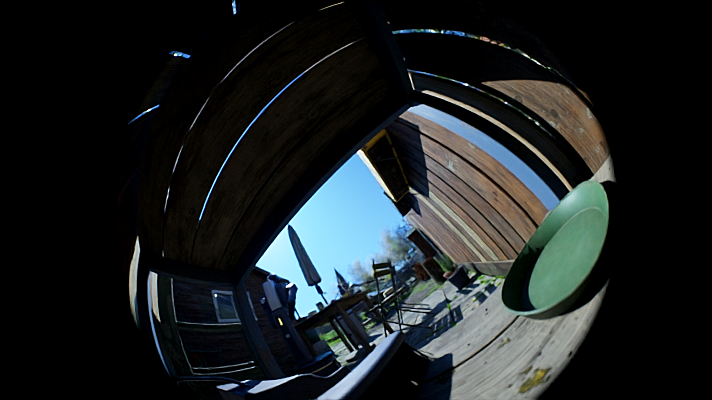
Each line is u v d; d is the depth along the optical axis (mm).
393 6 91
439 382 73
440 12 64
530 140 152
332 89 247
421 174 849
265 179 304
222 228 296
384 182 1020
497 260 666
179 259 218
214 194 234
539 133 121
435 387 68
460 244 1222
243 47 85
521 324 60
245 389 65
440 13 66
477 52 103
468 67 148
